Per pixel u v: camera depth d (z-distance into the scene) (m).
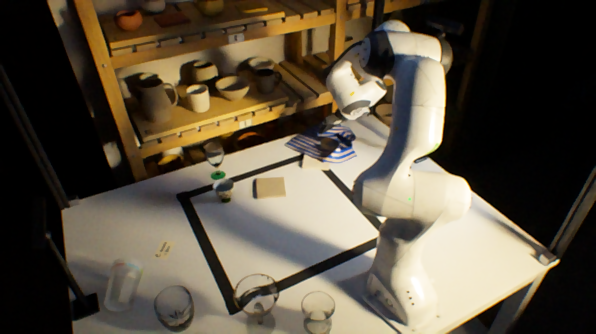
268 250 1.211
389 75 0.916
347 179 1.466
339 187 1.431
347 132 1.707
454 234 1.252
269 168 1.521
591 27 2.329
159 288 1.109
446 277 1.127
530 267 1.150
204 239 1.247
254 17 1.415
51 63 2.634
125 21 1.277
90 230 1.282
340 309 1.053
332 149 1.575
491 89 2.169
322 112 2.211
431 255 1.189
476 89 2.245
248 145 1.913
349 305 1.062
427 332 1.000
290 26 1.492
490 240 1.231
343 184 1.444
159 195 1.409
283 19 1.477
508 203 2.416
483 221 1.294
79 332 1.009
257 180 1.451
